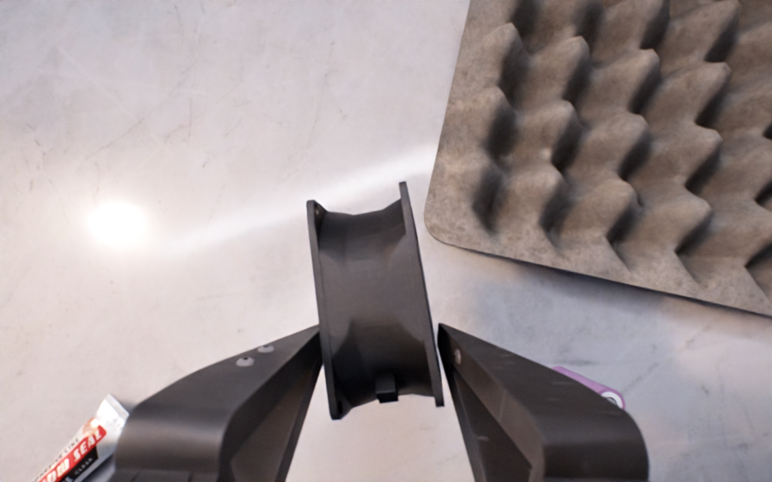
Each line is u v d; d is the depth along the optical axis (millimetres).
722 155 258
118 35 308
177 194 293
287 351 104
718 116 269
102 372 280
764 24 258
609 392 206
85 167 297
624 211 241
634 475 65
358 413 271
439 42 299
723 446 261
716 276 251
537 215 254
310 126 295
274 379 89
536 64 267
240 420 72
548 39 280
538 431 66
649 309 273
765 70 262
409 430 269
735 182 256
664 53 278
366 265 126
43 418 277
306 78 299
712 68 242
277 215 288
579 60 250
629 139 243
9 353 283
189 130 298
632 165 267
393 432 269
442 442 267
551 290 276
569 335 272
